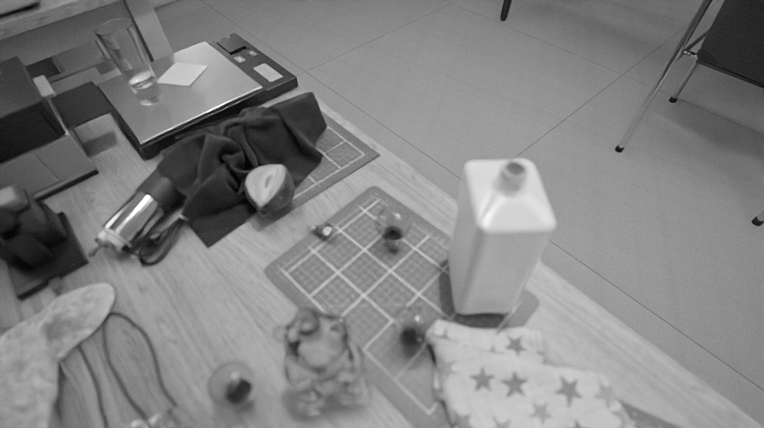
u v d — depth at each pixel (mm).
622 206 1544
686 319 1247
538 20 2514
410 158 1755
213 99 751
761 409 1076
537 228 360
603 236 1459
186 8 2811
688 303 1281
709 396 429
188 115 723
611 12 2554
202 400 446
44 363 427
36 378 415
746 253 1390
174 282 545
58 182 650
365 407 436
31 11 746
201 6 2822
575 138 1801
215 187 591
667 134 1798
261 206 572
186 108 737
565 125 1860
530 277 530
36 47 802
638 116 1611
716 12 2519
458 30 2464
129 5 860
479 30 2455
